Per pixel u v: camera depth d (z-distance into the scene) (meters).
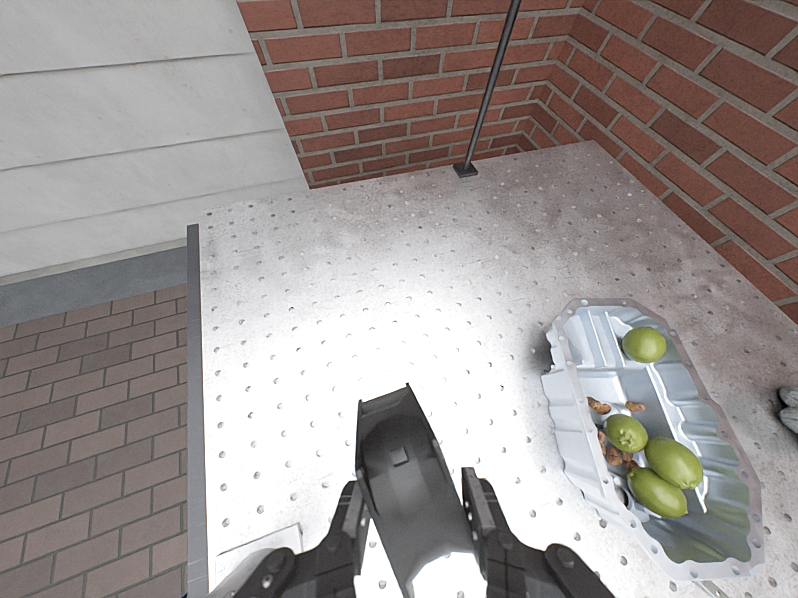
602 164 0.851
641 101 0.841
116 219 1.380
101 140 1.053
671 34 0.730
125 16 0.800
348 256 0.637
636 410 0.472
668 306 0.615
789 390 0.512
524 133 1.315
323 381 0.501
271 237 0.652
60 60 0.834
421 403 0.491
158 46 0.876
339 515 0.114
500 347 0.549
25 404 1.176
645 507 0.407
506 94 1.108
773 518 0.435
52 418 1.156
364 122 1.013
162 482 1.071
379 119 1.022
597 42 0.899
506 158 0.842
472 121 1.170
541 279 0.633
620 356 0.466
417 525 0.112
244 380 0.495
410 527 0.112
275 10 0.677
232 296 0.574
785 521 0.434
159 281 1.487
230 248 0.631
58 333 1.327
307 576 0.090
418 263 0.637
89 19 0.783
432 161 1.298
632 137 0.896
